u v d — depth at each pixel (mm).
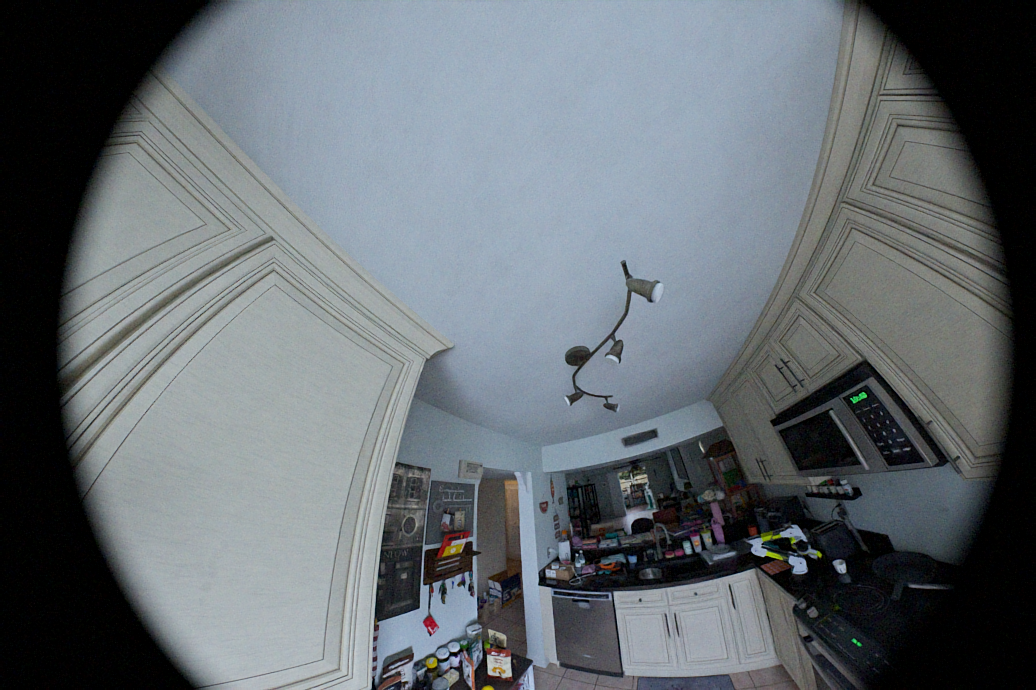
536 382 1023
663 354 913
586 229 438
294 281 275
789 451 571
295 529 143
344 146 202
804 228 307
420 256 452
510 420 1481
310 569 125
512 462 1750
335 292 376
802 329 474
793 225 328
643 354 896
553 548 1632
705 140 233
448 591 623
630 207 388
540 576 1221
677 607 629
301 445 220
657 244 464
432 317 626
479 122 237
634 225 425
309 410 258
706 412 1628
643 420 1922
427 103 190
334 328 361
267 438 167
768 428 808
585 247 478
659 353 902
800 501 622
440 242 432
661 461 6890
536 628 876
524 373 945
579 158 305
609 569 1226
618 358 578
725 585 567
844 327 274
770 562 464
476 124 240
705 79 133
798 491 660
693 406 1743
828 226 231
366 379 410
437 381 959
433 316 623
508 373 936
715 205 350
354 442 324
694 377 1197
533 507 1703
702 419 1617
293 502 163
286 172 183
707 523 1301
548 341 772
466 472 1163
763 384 827
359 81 119
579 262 513
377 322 501
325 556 158
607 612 806
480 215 394
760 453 897
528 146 284
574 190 362
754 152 215
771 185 262
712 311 679
